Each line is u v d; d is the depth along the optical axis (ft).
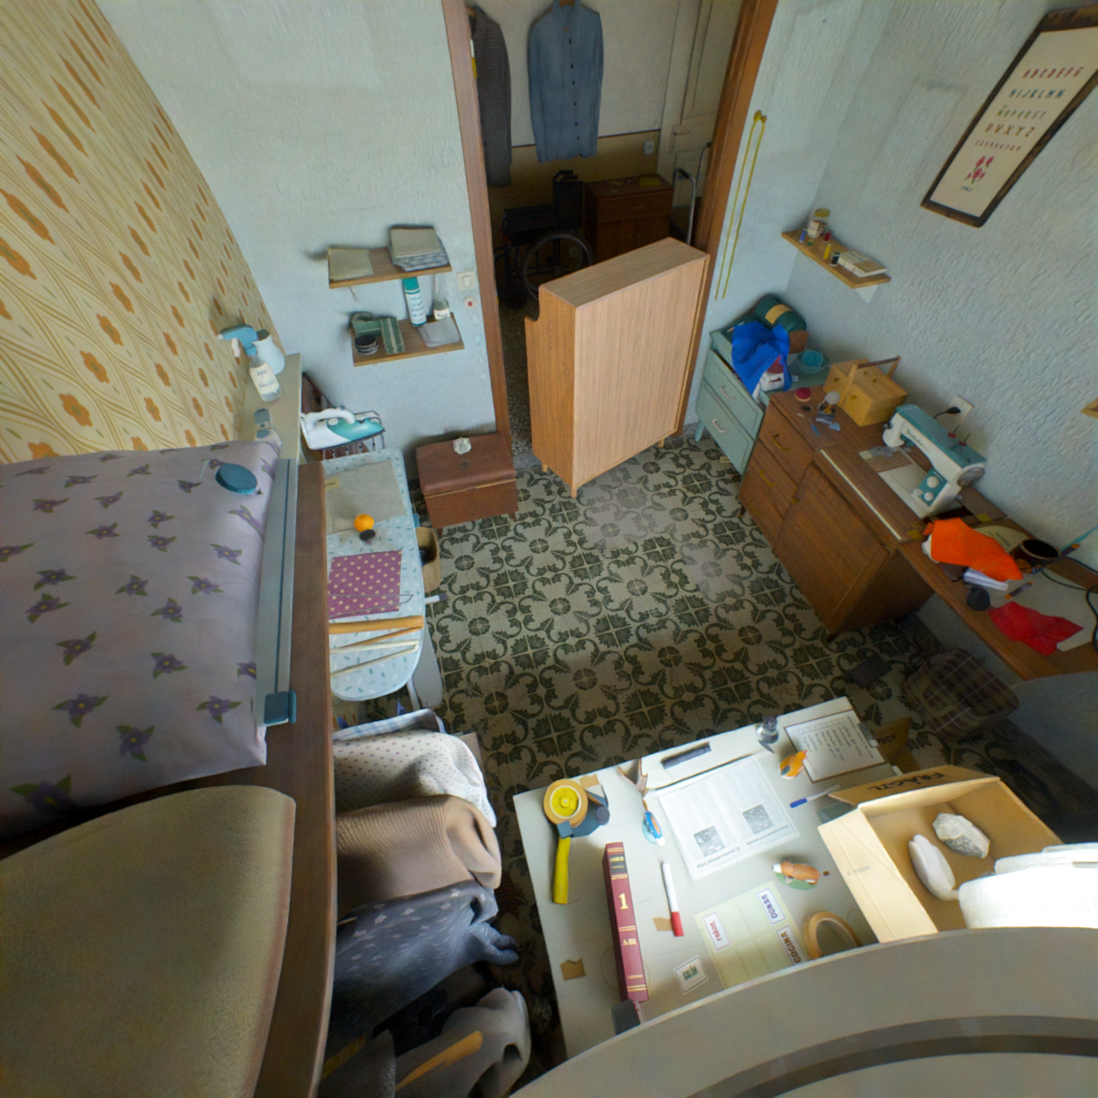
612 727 7.687
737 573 9.329
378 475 6.662
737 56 7.248
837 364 7.977
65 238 3.673
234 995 1.260
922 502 6.820
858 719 5.197
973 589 5.908
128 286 4.085
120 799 1.756
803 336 9.065
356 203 7.045
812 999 0.167
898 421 6.943
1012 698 7.014
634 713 7.808
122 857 1.347
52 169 3.913
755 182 8.209
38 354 3.060
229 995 1.255
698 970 4.059
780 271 9.416
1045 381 6.216
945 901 3.974
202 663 1.645
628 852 4.539
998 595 5.994
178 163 5.965
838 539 7.450
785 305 9.810
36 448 2.822
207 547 1.889
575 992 3.995
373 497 6.426
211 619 1.732
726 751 5.048
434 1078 2.029
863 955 0.176
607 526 10.054
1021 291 6.298
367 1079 1.988
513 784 7.230
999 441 6.697
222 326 5.696
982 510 6.781
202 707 1.582
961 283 6.784
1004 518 6.748
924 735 7.539
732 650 8.411
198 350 4.926
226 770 1.618
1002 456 6.701
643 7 12.146
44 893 1.327
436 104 6.572
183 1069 1.199
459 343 7.824
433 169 6.999
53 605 1.646
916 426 6.706
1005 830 4.030
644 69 12.719
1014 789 7.169
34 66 4.379
